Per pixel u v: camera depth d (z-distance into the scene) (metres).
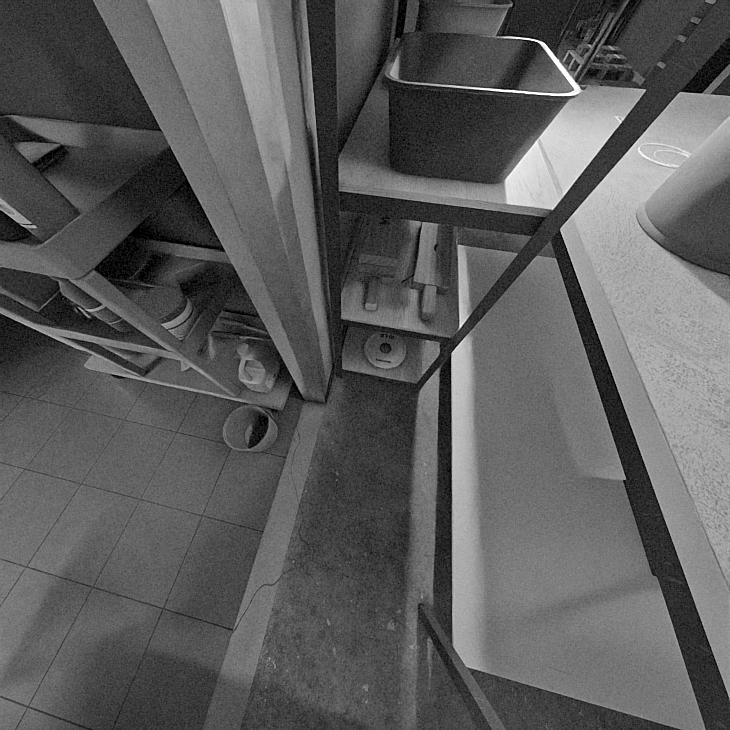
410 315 0.792
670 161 0.558
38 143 0.598
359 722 0.710
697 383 0.284
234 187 0.298
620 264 0.384
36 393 1.187
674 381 0.285
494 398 0.963
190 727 0.702
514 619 0.656
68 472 1.020
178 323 0.678
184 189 0.717
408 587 0.856
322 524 0.943
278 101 0.278
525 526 0.758
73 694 0.729
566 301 1.218
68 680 0.742
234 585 0.853
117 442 1.081
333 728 0.704
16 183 0.349
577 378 1.010
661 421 0.262
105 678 0.745
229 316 1.231
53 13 0.453
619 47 4.072
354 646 0.785
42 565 0.873
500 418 0.924
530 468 0.839
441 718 0.716
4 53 0.521
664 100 0.269
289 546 0.909
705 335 0.318
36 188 0.368
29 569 0.867
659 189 0.420
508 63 0.490
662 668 0.615
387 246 0.785
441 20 0.708
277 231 0.343
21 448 1.064
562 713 0.723
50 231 0.403
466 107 0.339
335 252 0.548
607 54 3.776
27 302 0.705
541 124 0.342
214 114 0.237
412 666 0.765
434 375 1.261
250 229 0.349
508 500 0.792
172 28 0.192
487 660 0.619
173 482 1.007
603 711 0.726
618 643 0.636
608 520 0.768
